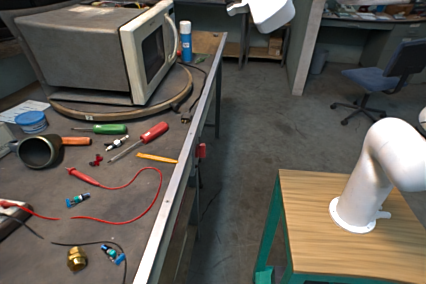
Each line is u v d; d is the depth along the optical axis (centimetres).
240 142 228.5
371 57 350.1
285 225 72.3
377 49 335.9
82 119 88.7
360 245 65.8
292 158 214.5
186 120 89.7
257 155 215.6
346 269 60.7
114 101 87.1
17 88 103.5
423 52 205.1
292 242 65.8
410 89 331.3
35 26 74.6
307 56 274.4
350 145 231.9
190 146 79.6
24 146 68.5
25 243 53.1
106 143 77.4
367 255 63.7
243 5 50.6
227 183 189.2
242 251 148.5
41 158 71.2
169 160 73.8
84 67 80.9
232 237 155.2
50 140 68.4
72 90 92.0
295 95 303.7
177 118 91.8
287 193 78.5
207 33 176.8
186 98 103.5
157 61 100.0
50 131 82.7
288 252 66.9
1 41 100.5
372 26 306.7
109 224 57.1
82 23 77.3
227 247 150.0
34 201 61.0
